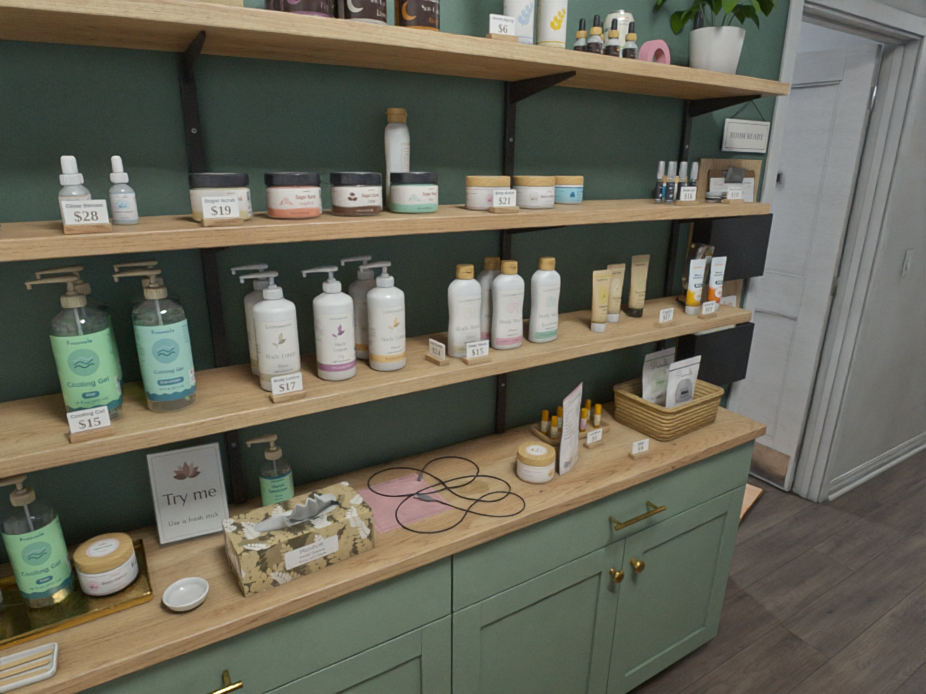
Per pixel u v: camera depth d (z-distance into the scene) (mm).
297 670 1023
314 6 853
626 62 1121
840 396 2602
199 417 896
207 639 891
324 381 1048
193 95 966
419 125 1206
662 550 1557
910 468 3094
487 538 1151
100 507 1085
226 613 921
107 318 917
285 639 991
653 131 1552
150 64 935
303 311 1188
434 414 1434
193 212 878
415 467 1372
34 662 815
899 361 2840
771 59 1722
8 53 838
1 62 837
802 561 2361
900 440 3148
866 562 2353
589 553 1380
